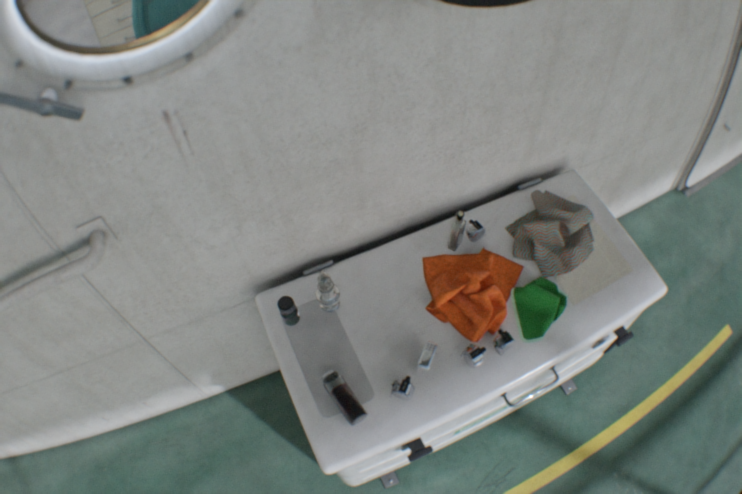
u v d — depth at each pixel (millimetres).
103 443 1552
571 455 1462
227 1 632
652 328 1702
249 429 1595
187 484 1476
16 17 466
